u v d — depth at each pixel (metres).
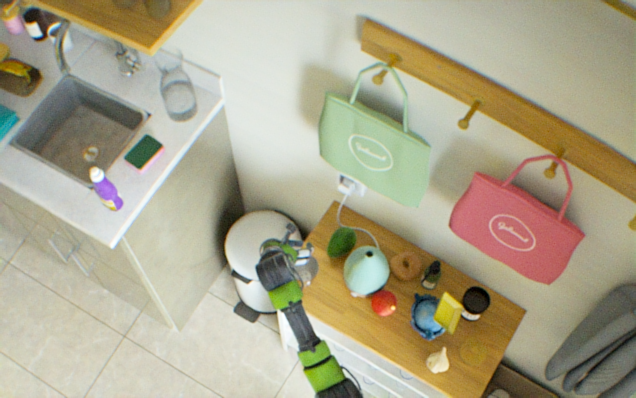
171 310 2.447
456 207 1.650
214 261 2.576
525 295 2.003
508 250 1.669
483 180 1.486
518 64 1.204
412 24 1.253
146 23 1.437
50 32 1.828
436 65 1.302
